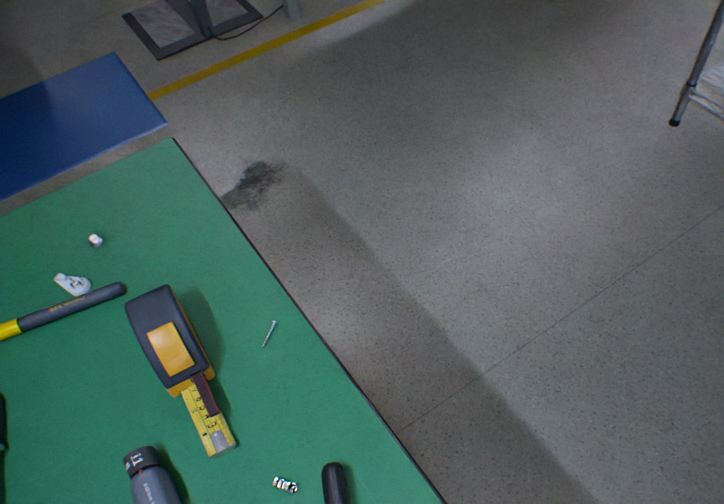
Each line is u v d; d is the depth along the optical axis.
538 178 1.706
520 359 1.385
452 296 1.493
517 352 1.396
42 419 0.562
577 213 1.626
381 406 1.337
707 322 1.415
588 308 1.454
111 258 0.670
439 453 1.269
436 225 1.626
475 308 1.470
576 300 1.468
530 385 1.347
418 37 2.122
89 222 0.703
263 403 0.561
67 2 2.387
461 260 1.555
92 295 0.624
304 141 1.841
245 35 2.183
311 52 2.102
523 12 2.182
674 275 1.496
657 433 1.268
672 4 2.174
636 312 1.440
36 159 1.854
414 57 2.056
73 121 1.950
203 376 0.556
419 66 2.026
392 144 1.814
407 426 1.307
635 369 1.356
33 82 2.090
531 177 1.710
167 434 0.548
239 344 0.599
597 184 1.682
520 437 1.280
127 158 0.762
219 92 2.000
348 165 1.772
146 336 0.537
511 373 1.366
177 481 0.523
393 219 1.645
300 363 0.584
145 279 0.651
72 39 2.231
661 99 1.875
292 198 1.708
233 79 2.036
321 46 2.119
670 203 1.630
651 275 1.499
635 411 1.299
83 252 0.677
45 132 1.926
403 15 2.206
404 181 1.724
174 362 0.538
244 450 0.536
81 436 0.551
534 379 1.355
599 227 1.594
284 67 2.060
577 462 1.243
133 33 2.230
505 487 1.222
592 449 1.257
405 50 2.082
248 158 1.811
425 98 1.929
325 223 1.649
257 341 0.600
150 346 0.536
